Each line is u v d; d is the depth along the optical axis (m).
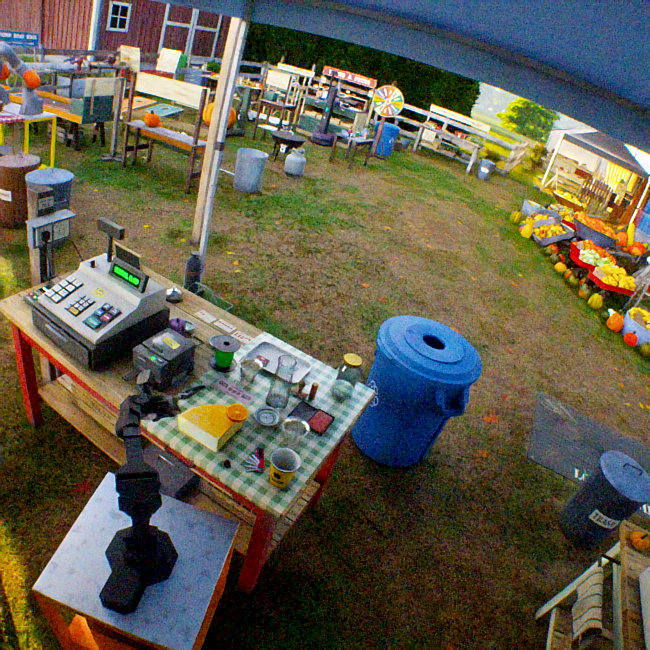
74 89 8.518
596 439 3.334
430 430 2.459
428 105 14.781
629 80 1.650
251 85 8.202
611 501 2.177
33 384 2.000
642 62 1.480
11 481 1.826
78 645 1.288
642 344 4.973
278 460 1.417
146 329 1.763
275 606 1.756
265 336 2.050
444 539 2.263
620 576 1.484
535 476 2.823
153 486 0.964
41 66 7.613
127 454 1.029
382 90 9.362
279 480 1.367
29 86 3.876
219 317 2.078
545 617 1.883
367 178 8.131
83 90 8.738
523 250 7.137
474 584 2.042
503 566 2.175
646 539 1.485
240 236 4.664
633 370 4.600
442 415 2.230
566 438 3.250
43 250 1.909
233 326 2.047
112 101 5.733
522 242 7.469
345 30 2.281
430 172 10.341
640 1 1.187
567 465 2.988
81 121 5.470
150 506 0.934
